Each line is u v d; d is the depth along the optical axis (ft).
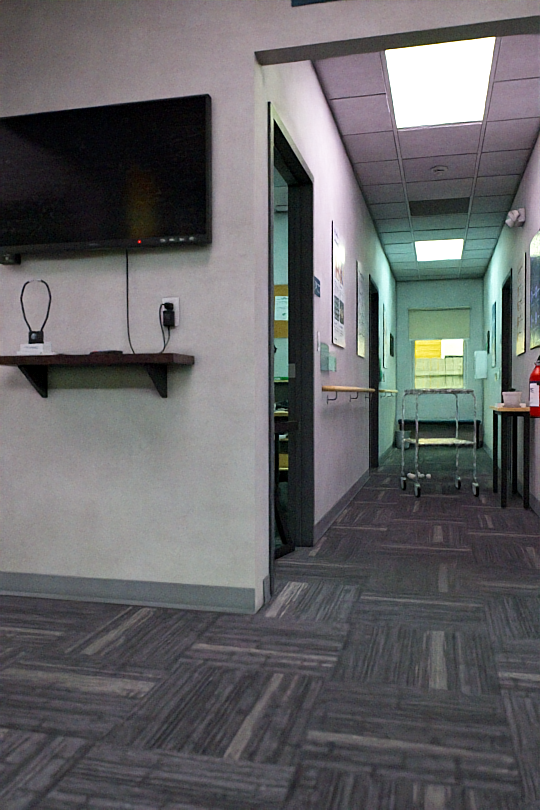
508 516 15.522
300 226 12.411
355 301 19.029
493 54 12.227
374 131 15.799
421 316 36.252
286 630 8.068
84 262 9.179
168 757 5.252
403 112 14.778
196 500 8.855
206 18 8.704
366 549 12.258
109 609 8.867
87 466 9.223
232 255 8.678
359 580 10.223
